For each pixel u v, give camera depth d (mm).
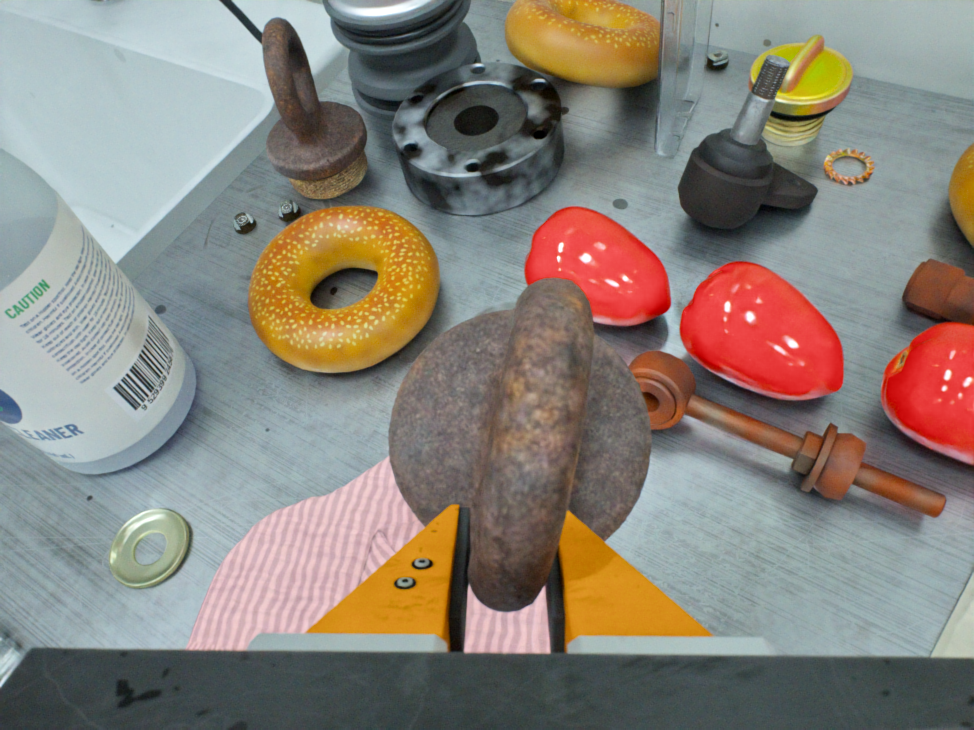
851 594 305
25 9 761
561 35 434
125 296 351
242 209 487
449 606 124
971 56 429
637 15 477
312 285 421
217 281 455
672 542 327
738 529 326
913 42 440
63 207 318
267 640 104
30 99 895
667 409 336
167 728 75
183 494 379
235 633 331
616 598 118
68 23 731
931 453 331
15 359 311
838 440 313
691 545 325
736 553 320
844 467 307
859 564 310
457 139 448
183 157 788
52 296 307
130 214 988
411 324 387
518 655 83
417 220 457
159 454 394
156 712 77
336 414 390
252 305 401
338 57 646
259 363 416
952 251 385
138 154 842
